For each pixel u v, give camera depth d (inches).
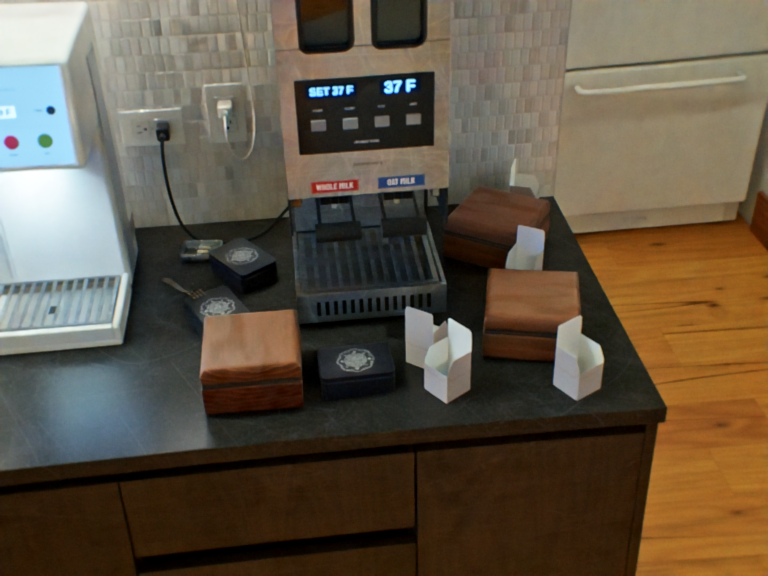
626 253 138.53
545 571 67.87
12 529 60.72
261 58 72.82
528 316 61.97
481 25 73.18
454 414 59.71
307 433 58.71
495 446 61.24
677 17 125.06
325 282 69.66
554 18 73.50
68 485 59.59
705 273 133.82
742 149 136.15
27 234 68.57
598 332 66.07
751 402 112.38
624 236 142.26
